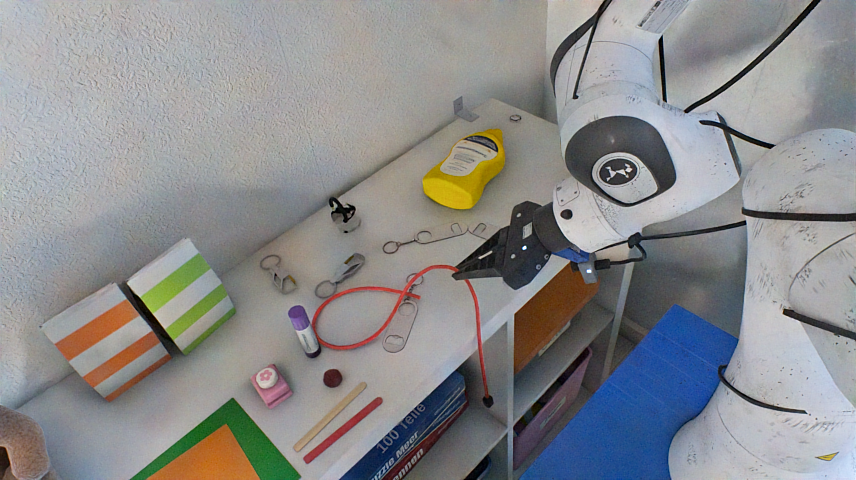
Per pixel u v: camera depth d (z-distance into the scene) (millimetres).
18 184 638
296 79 833
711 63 1001
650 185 517
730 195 1121
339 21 839
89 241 726
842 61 854
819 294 363
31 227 669
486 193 952
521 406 1075
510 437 1086
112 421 716
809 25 859
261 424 692
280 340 779
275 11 760
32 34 583
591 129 495
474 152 947
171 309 730
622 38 542
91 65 635
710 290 1296
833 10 826
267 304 827
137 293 698
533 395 1088
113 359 708
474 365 995
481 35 1079
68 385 761
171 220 795
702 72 1022
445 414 1002
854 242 353
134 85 677
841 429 431
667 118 502
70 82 628
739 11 920
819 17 844
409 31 945
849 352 337
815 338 370
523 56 1206
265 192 888
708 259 1250
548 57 1260
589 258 673
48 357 759
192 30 695
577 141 506
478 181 905
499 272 685
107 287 686
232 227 875
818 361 439
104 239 739
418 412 951
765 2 885
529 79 1262
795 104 937
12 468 609
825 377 434
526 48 1200
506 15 1103
